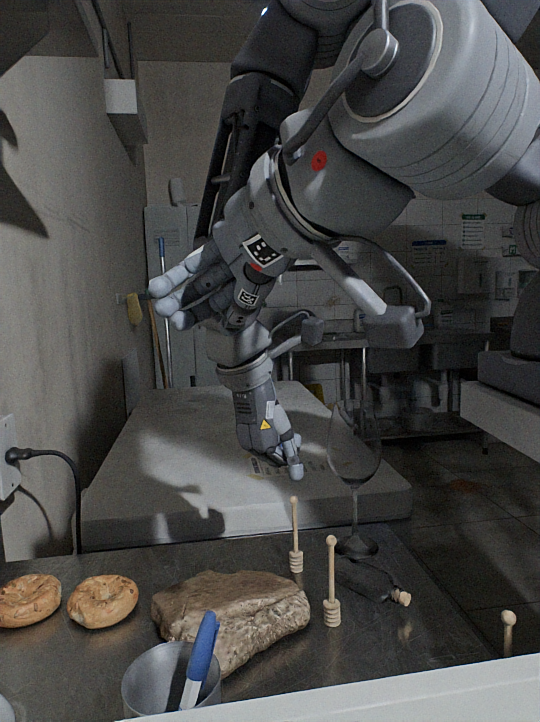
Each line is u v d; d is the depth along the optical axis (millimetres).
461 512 2707
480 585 2051
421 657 528
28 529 940
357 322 3805
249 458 1150
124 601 606
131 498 950
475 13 176
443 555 2287
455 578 2106
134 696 389
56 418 1153
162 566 724
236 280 366
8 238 923
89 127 1712
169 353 2452
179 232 3218
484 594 1991
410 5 191
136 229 2868
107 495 969
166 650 409
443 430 3620
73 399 1308
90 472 1447
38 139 1137
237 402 553
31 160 1080
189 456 1181
